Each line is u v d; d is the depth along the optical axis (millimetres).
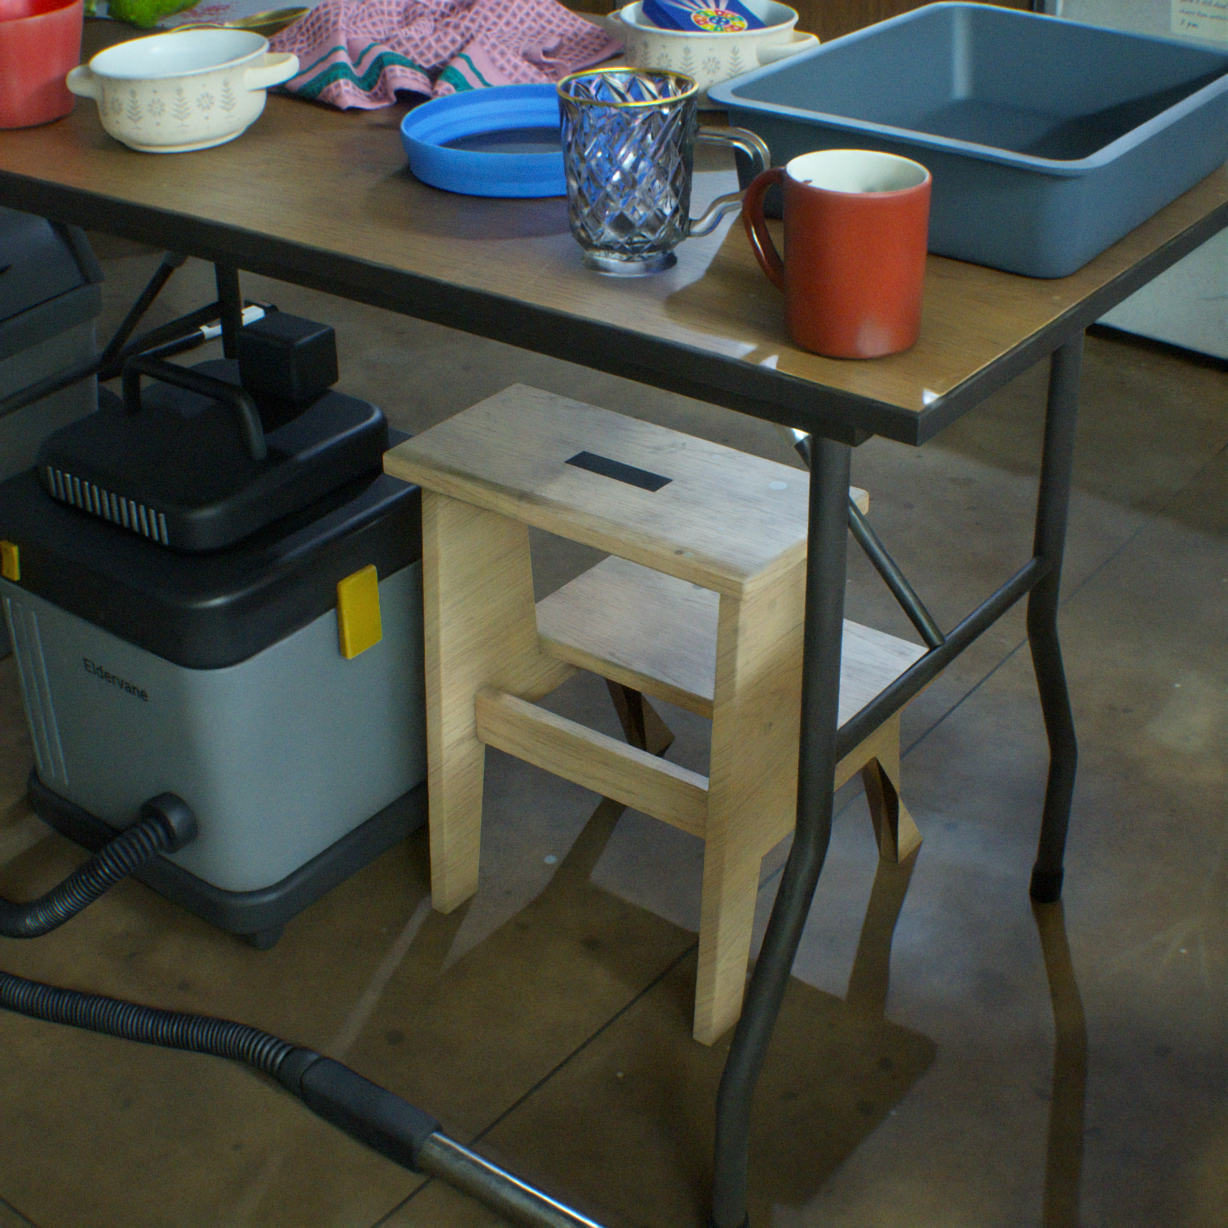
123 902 1813
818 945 1756
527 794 1963
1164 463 2592
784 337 1061
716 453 1576
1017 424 2697
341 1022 1672
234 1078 1609
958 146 1108
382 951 1755
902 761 2003
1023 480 2548
